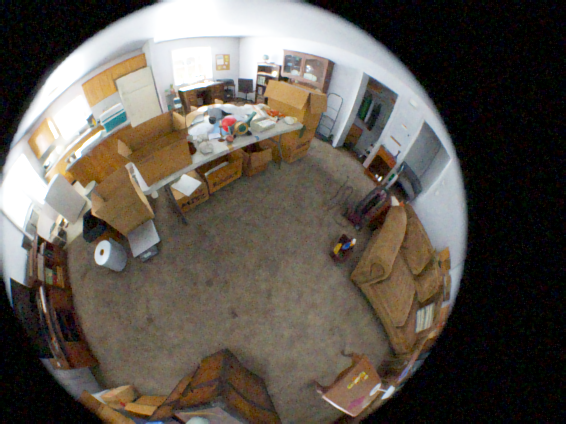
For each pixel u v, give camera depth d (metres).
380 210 1.334
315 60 1.182
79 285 1.166
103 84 1.144
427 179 0.936
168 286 1.288
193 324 1.122
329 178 1.951
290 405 0.580
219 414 0.224
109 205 1.067
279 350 0.988
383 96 0.887
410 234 0.724
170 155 0.819
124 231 1.432
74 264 1.298
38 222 0.905
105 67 0.847
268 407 0.363
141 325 1.071
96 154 1.298
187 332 1.081
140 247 1.412
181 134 0.708
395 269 0.800
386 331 0.734
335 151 2.366
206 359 0.881
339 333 0.983
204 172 1.837
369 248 1.217
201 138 1.041
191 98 2.741
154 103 2.197
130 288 1.248
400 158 1.276
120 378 0.649
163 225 1.597
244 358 0.963
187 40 1.376
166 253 1.440
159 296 1.237
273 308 1.193
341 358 0.820
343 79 1.249
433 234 0.878
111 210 1.124
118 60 0.923
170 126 0.871
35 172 0.809
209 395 0.334
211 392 0.359
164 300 1.216
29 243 0.531
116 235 1.413
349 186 1.898
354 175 2.045
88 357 0.582
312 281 1.286
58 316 0.612
